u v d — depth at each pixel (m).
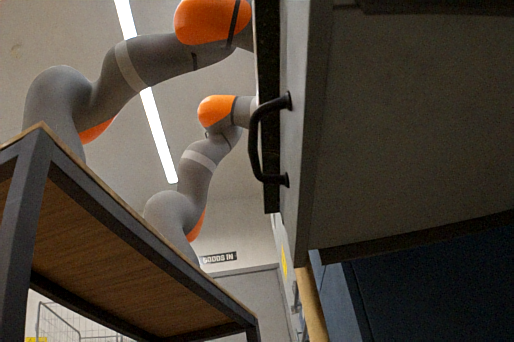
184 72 0.971
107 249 0.847
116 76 0.891
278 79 0.490
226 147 1.544
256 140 0.433
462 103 0.388
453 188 0.515
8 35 2.293
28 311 3.354
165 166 3.279
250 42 0.842
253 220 4.001
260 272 3.654
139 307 1.120
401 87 0.359
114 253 0.865
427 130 0.413
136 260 0.902
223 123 1.493
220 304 1.087
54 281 0.932
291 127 0.418
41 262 0.852
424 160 0.454
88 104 0.942
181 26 0.830
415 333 0.620
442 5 0.270
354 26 0.300
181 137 3.385
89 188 0.647
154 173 3.676
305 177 0.413
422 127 0.407
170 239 1.277
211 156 1.474
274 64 0.472
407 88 0.361
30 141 0.541
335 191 0.471
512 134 0.444
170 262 0.860
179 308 1.163
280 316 3.387
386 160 0.441
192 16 0.812
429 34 0.315
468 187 0.521
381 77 0.346
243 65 2.925
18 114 2.832
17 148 0.550
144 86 0.933
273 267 3.668
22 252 0.440
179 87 2.977
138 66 0.885
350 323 0.687
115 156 3.415
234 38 0.836
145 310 1.144
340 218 0.521
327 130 0.388
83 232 0.783
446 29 0.312
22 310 0.404
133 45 0.879
